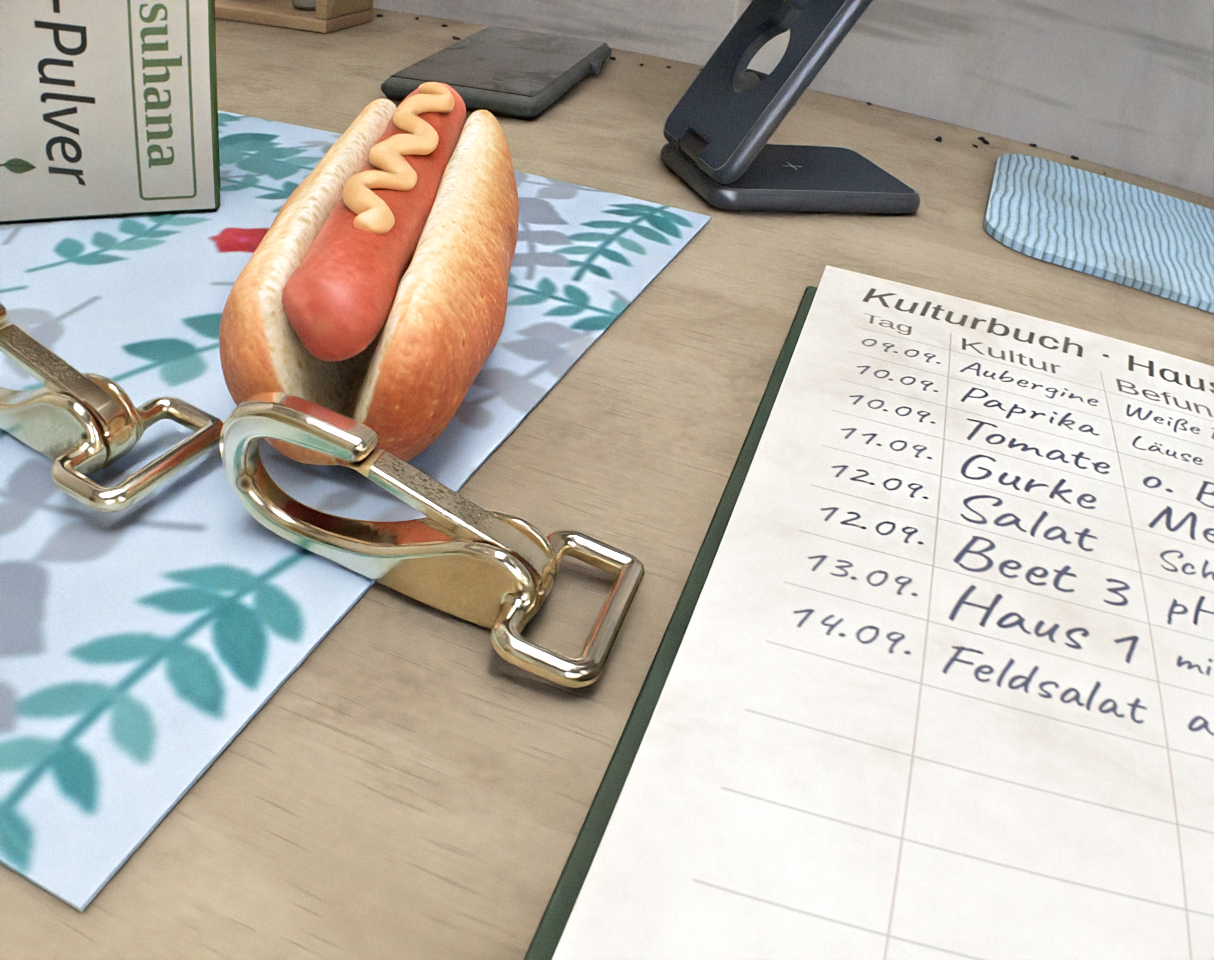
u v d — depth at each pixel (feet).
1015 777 0.498
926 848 0.457
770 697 0.530
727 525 0.699
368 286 0.602
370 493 0.690
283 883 0.448
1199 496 0.744
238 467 0.607
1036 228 1.322
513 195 0.907
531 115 1.459
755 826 0.461
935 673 0.556
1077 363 0.914
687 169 1.283
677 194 1.272
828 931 0.417
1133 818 0.479
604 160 1.353
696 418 0.829
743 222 1.217
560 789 0.515
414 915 0.445
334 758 0.512
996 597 0.617
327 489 0.688
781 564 0.623
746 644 0.562
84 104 0.950
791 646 0.564
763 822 0.463
